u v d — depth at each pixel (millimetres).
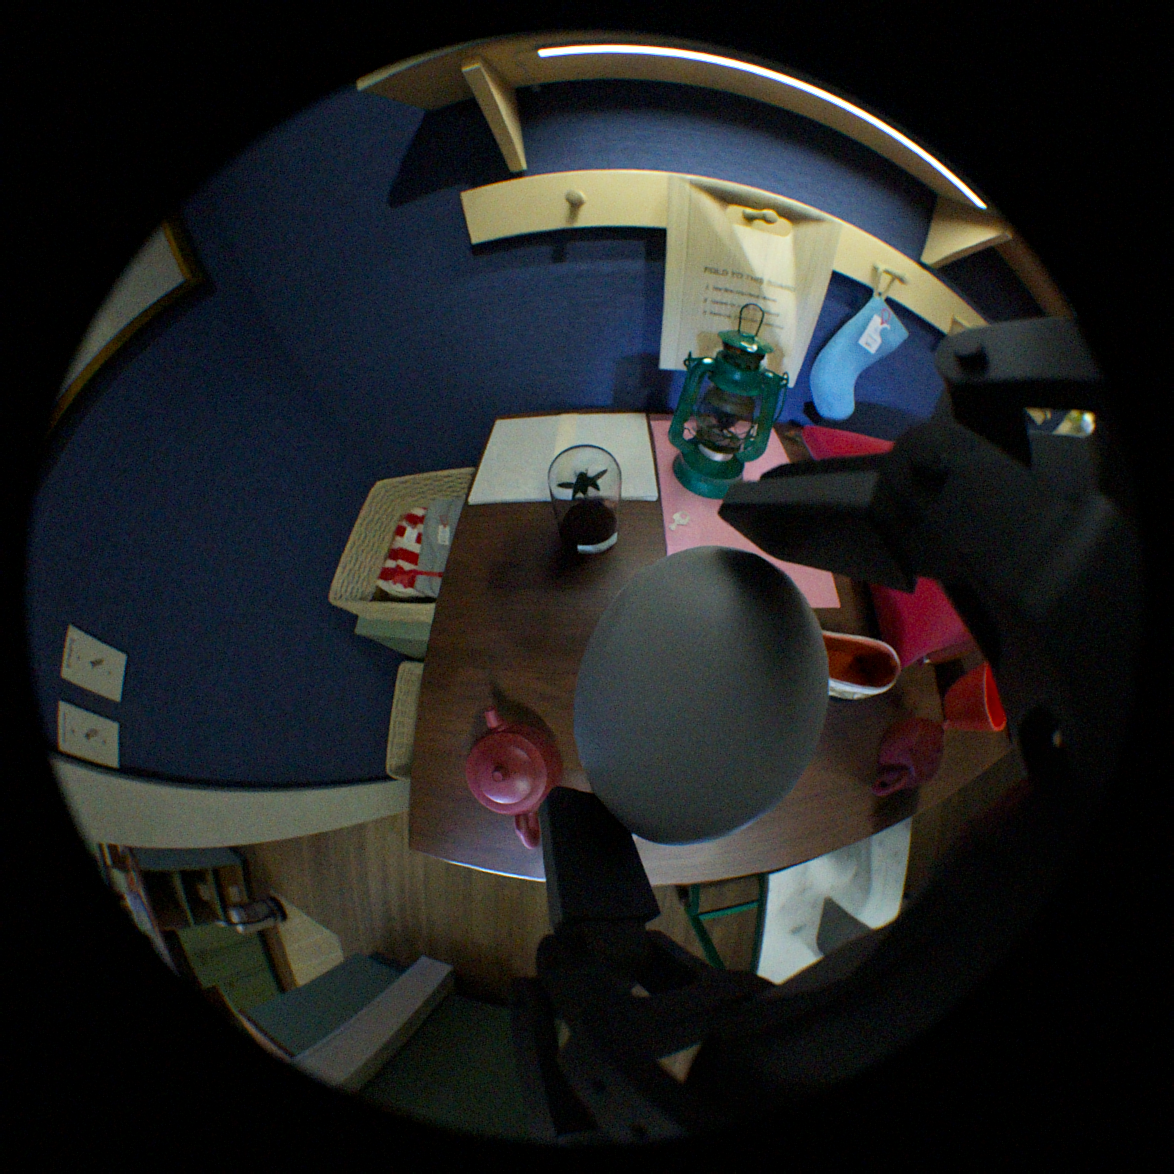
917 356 261
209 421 212
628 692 53
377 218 165
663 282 311
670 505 427
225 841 167
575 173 148
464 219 208
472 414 558
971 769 194
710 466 398
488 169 137
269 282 173
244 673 333
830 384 343
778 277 224
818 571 369
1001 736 191
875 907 210
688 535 404
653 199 178
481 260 277
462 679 344
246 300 166
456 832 268
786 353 328
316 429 473
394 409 523
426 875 853
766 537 57
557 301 352
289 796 353
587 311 368
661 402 524
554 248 269
